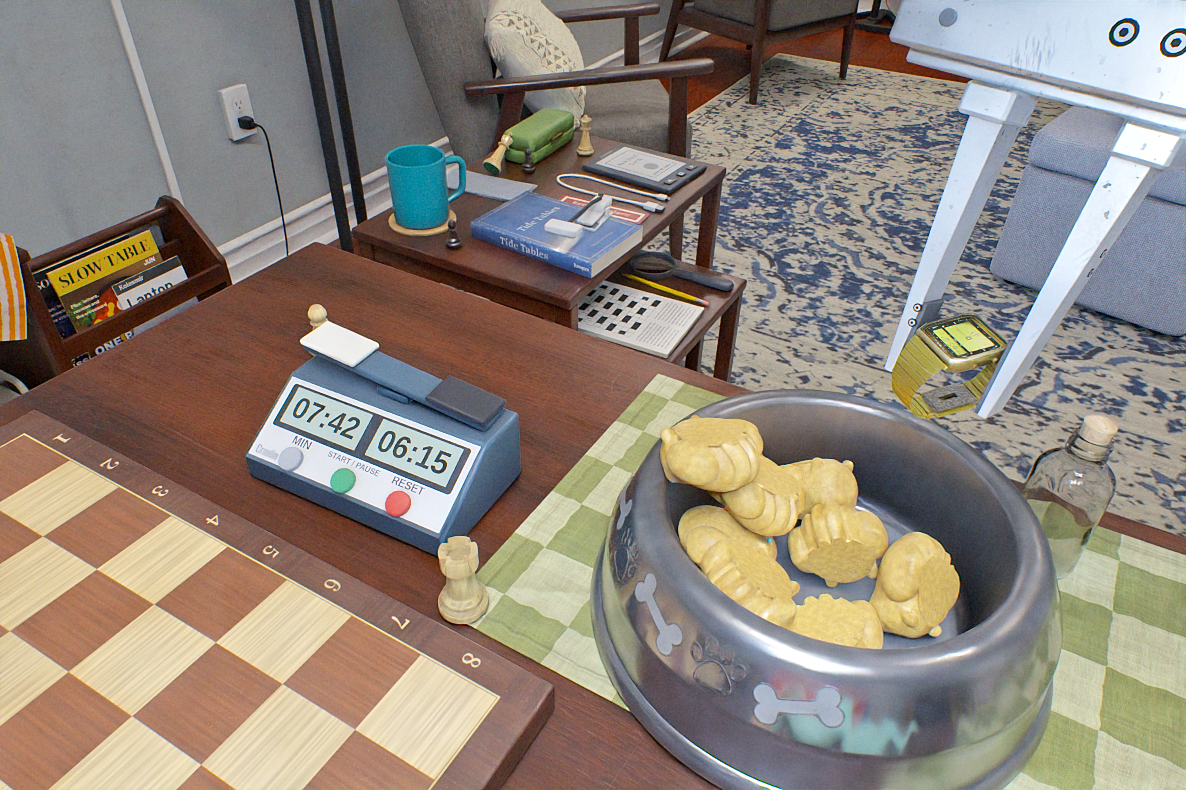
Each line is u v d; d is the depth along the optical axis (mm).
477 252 1198
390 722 384
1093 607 468
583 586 471
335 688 397
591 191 1370
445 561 428
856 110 3308
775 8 3150
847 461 476
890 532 491
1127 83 273
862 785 358
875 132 3119
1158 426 1784
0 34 1556
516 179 1401
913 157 2935
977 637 355
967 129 322
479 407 497
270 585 444
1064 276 308
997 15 295
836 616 404
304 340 526
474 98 1914
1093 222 299
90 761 368
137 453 553
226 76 1970
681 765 391
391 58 2402
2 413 583
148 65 1805
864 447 489
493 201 1332
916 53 331
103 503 489
